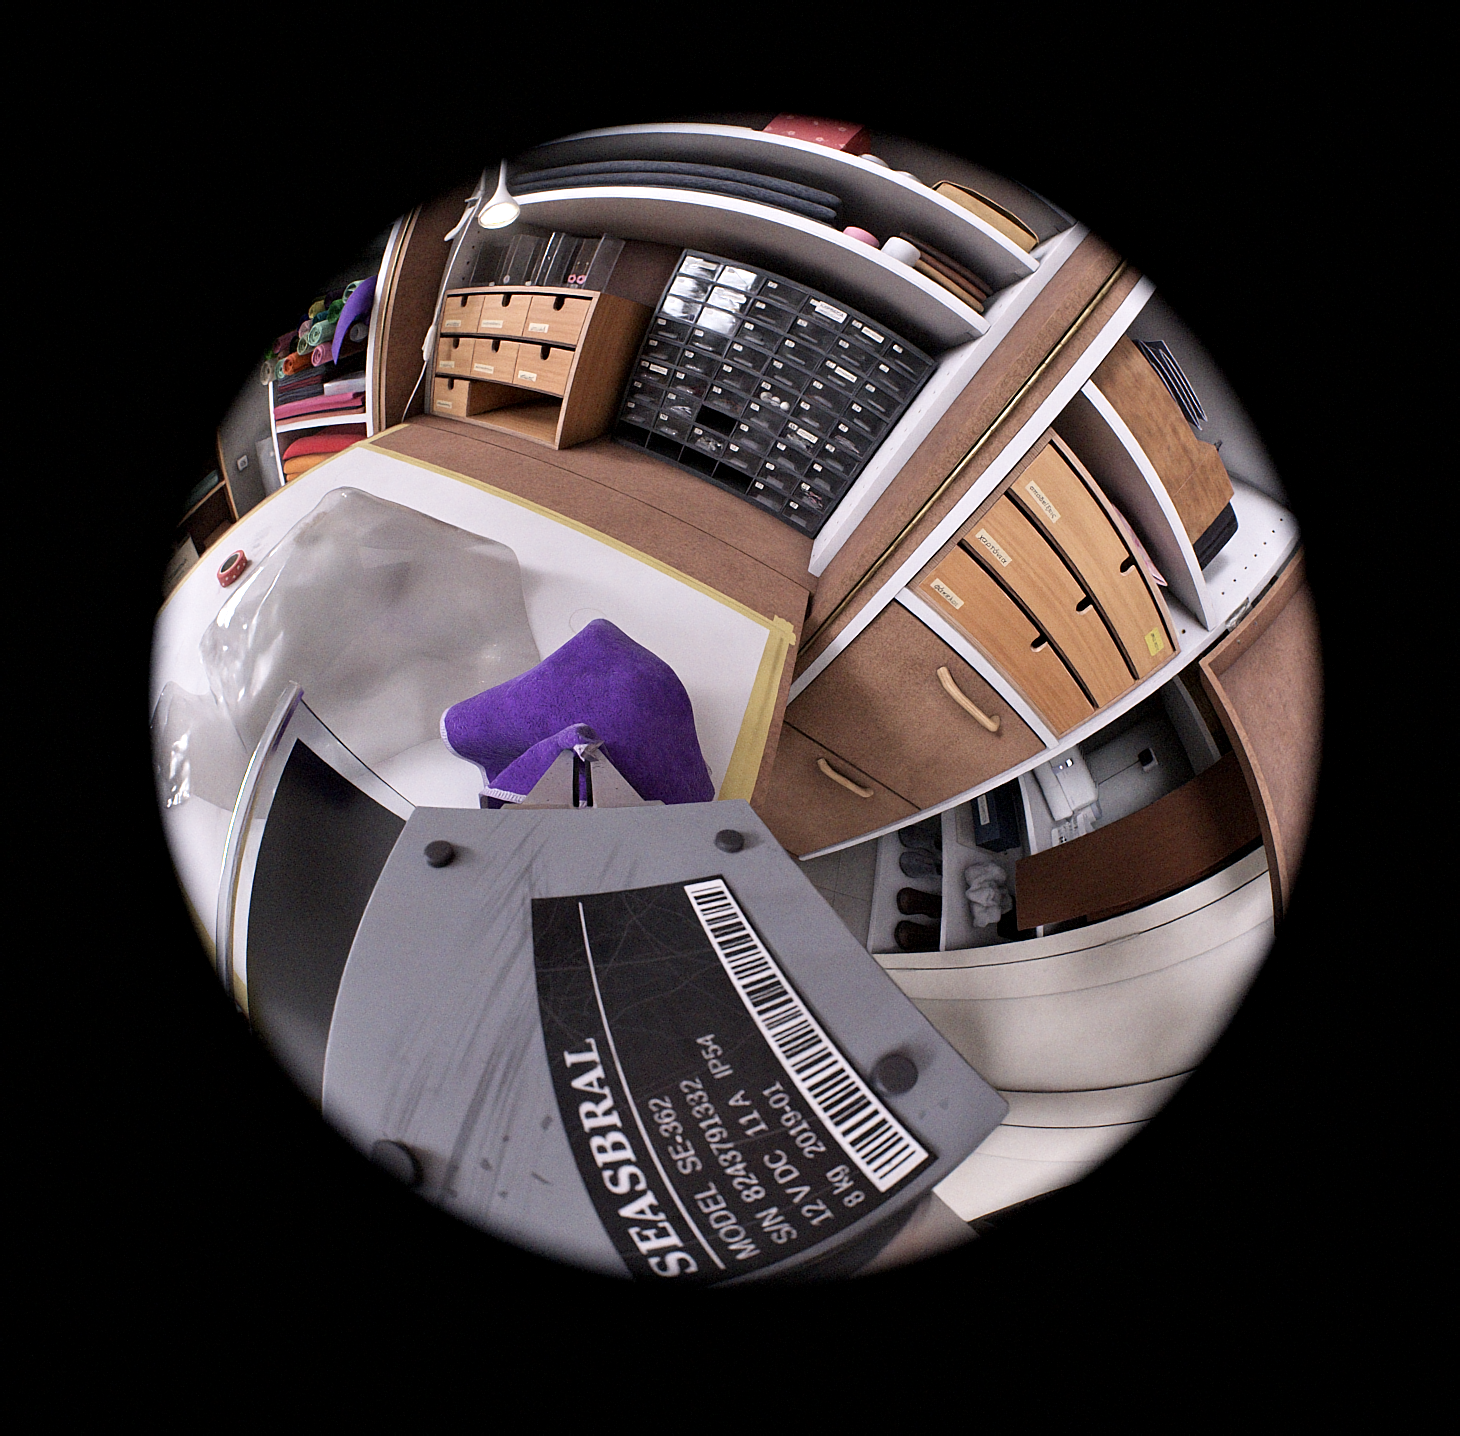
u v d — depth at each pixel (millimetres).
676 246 264
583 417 392
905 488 292
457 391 309
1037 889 561
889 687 457
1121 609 241
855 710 508
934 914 1077
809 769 647
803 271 252
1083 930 392
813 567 461
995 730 399
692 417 441
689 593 330
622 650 183
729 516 462
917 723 479
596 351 301
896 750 532
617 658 178
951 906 809
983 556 295
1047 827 742
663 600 309
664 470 472
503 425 370
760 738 276
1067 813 742
